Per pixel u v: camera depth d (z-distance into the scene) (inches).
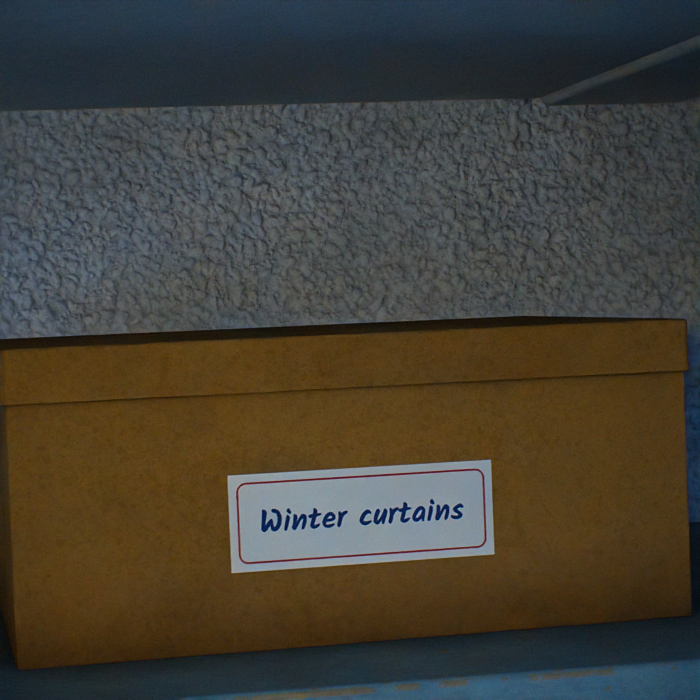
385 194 56.53
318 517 40.00
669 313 58.02
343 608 40.17
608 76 50.51
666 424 41.63
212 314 55.75
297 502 39.90
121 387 38.97
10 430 38.61
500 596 40.91
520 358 40.78
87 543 38.99
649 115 57.77
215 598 39.58
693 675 37.06
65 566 38.91
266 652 39.62
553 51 45.65
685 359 41.59
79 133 54.98
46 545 38.82
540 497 41.05
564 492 41.17
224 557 39.61
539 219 57.29
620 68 49.41
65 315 55.06
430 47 43.94
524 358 40.80
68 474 38.88
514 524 40.94
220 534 39.58
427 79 50.76
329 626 40.12
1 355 38.46
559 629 40.90
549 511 41.10
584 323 41.13
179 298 55.58
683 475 41.74
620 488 41.44
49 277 54.97
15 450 38.64
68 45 41.18
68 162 54.96
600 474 41.33
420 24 40.06
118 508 39.11
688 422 58.21
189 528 39.44
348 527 40.15
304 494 39.93
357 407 40.14
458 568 40.69
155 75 47.37
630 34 43.03
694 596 44.39
